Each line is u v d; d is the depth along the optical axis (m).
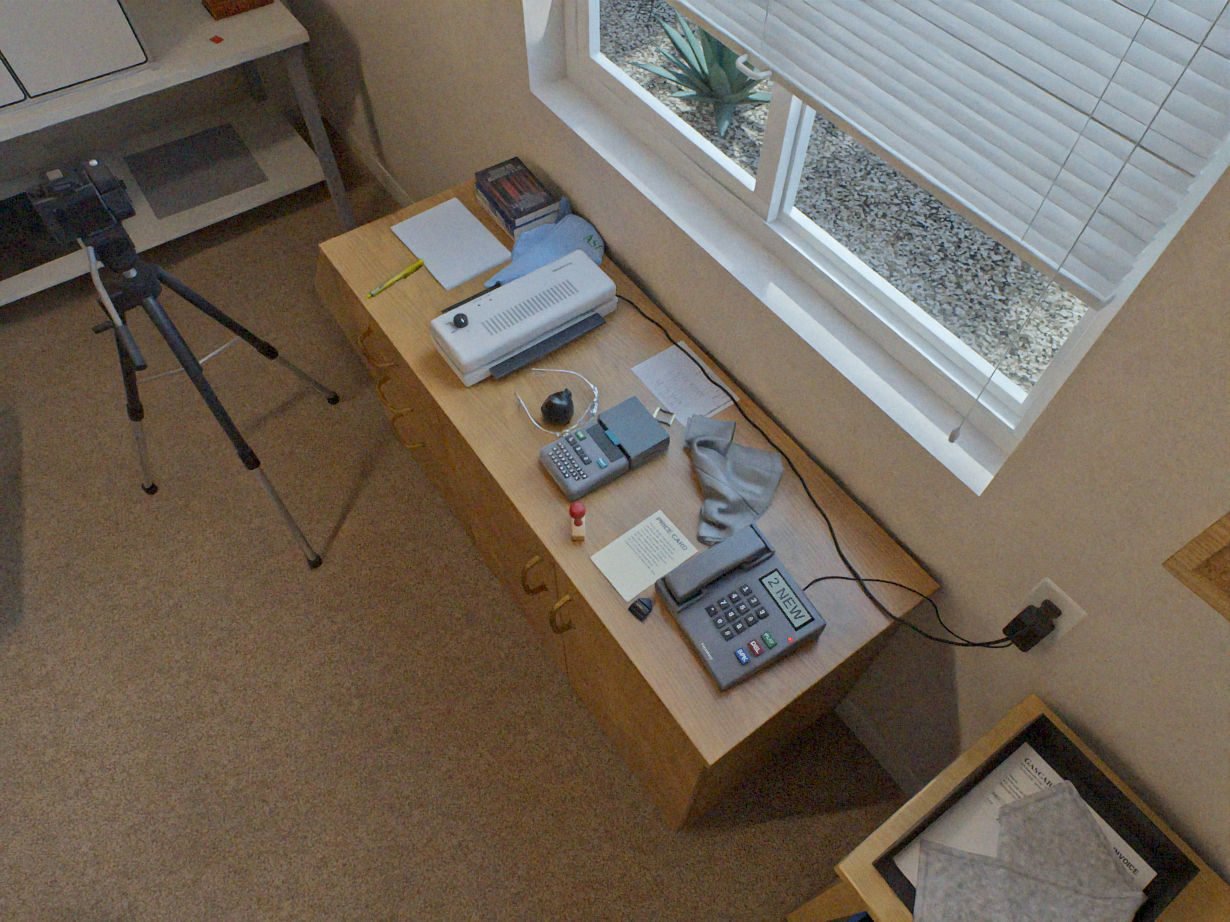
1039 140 0.894
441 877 1.765
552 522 1.395
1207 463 0.873
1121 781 1.217
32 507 2.245
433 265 1.721
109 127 2.804
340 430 2.396
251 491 2.280
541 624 1.843
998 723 1.261
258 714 1.948
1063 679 1.237
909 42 0.963
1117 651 1.117
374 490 2.286
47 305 2.646
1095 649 1.149
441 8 1.869
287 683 1.989
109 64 2.047
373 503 2.264
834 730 1.943
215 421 2.408
